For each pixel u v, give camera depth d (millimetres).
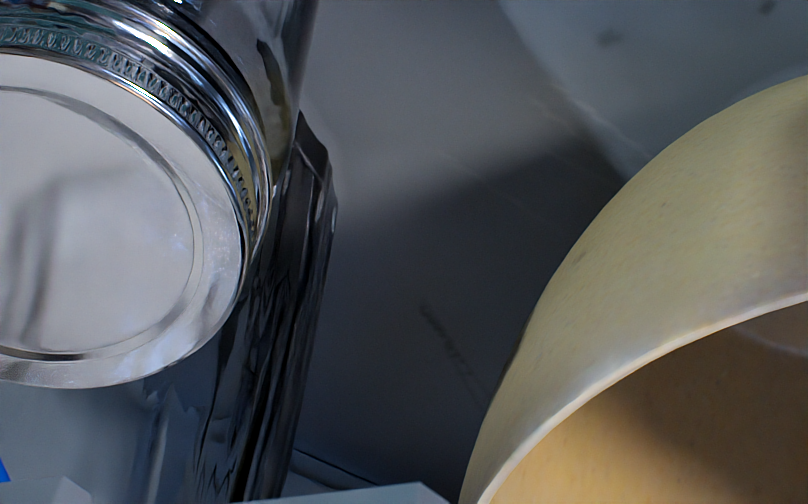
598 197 425
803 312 436
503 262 440
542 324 330
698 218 309
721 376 438
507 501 382
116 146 268
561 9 391
